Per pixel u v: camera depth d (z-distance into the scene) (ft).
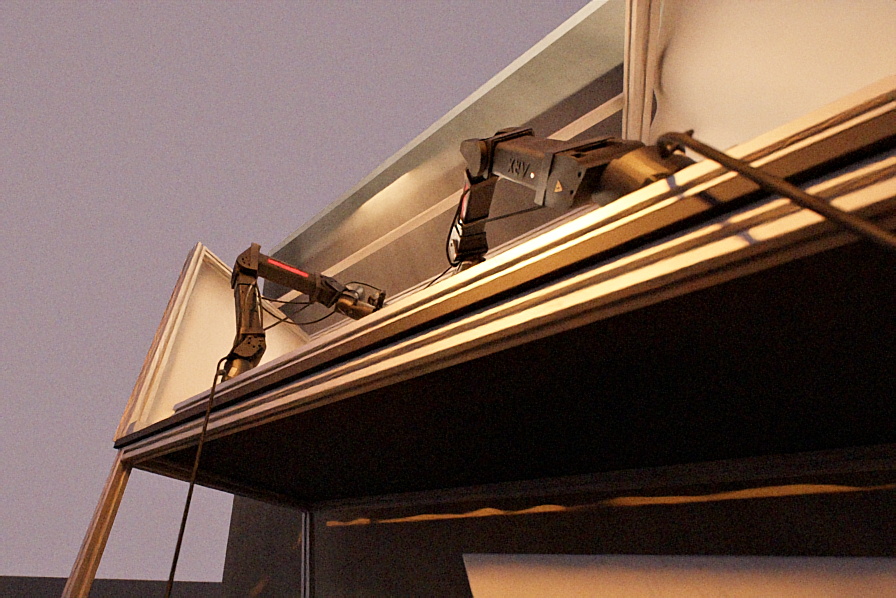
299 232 9.549
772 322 0.997
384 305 2.726
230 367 1.988
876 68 1.426
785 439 1.702
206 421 1.540
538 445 1.951
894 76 0.654
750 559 0.823
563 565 1.034
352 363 1.253
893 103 0.636
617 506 2.559
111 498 2.174
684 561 0.887
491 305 0.985
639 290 0.778
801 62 1.657
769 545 2.038
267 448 2.258
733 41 1.918
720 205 0.710
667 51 2.328
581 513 2.677
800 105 1.709
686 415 1.534
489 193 2.150
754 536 2.088
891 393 1.290
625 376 1.285
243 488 3.141
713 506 2.252
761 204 0.686
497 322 0.945
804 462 1.811
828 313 0.955
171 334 3.137
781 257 0.685
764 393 1.338
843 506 1.937
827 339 1.048
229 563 5.057
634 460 2.085
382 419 1.750
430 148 6.941
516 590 1.076
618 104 2.707
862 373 1.190
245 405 1.599
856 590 0.719
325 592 3.807
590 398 1.445
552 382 1.350
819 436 1.651
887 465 1.640
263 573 4.533
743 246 0.672
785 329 1.019
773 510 2.088
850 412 1.432
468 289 1.034
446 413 1.648
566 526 2.700
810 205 0.543
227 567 5.045
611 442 1.855
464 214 2.312
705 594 0.841
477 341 0.973
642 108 2.640
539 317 0.876
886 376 1.198
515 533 2.900
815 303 0.926
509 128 1.899
